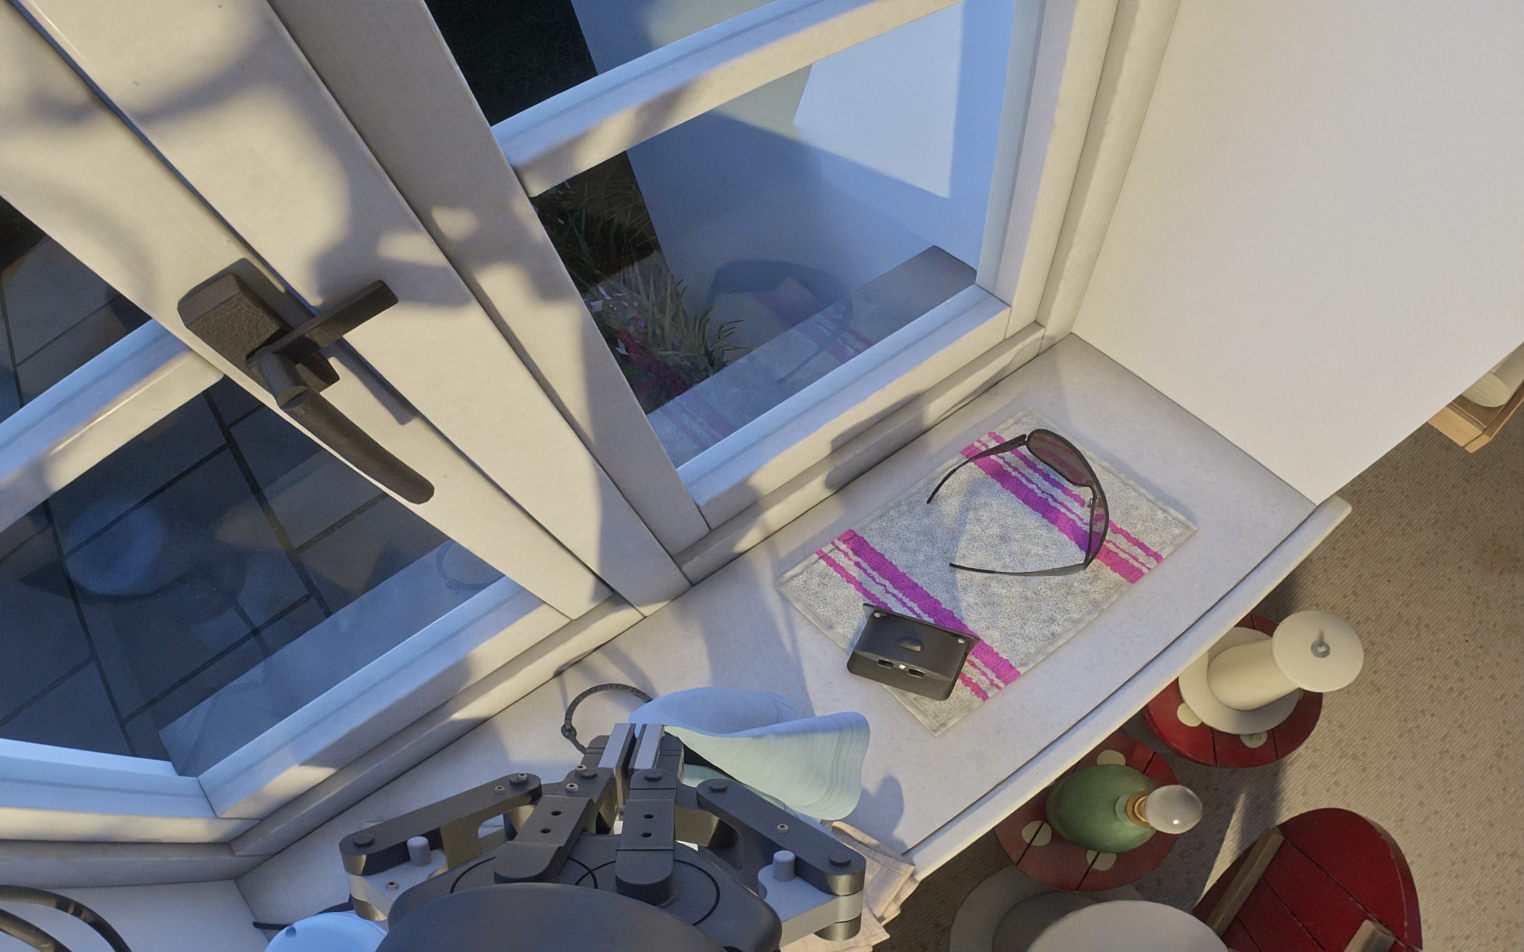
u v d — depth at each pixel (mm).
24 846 395
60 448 251
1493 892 1118
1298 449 637
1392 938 635
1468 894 1126
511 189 291
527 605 591
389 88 228
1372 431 554
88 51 156
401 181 259
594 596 627
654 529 598
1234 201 513
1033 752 595
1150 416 728
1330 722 1328
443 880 165
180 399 272
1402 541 1477
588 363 403
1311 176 448
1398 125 376
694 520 628
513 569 518
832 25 318
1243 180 494
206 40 172
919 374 672
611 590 640
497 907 124
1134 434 721
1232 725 1060
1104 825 901
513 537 488
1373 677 1354
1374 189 418
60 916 420
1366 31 350
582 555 531
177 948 486
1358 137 402
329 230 242
